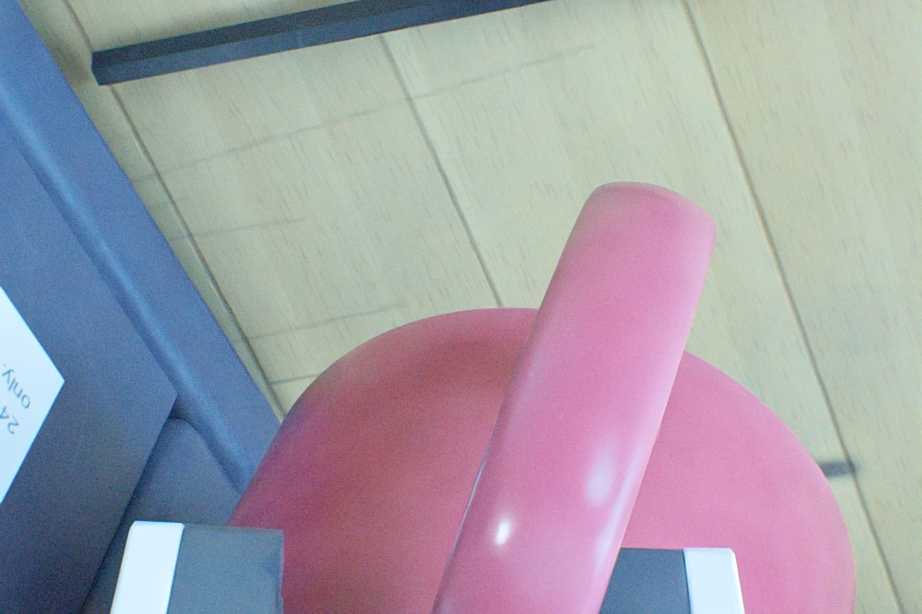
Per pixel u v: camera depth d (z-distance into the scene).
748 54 0.301
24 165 0.303
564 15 0.303
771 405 0.338
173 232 0.339
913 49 0.296
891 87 0.300
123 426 0.310
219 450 0.336
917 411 0.333
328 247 0.335
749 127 0.308
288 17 0.307
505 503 0.201
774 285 0.324
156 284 0.327
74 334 0.304
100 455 0.303
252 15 0.312
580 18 0.303
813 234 0.317
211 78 0.320
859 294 0.322
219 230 0.337
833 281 0.322
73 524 0.293
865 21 0.295
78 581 0.291
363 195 0.328
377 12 0.301
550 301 0.213
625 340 0.209
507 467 0.202
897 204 0.312
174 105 0.324
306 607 0.236
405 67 0.313
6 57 0.305
